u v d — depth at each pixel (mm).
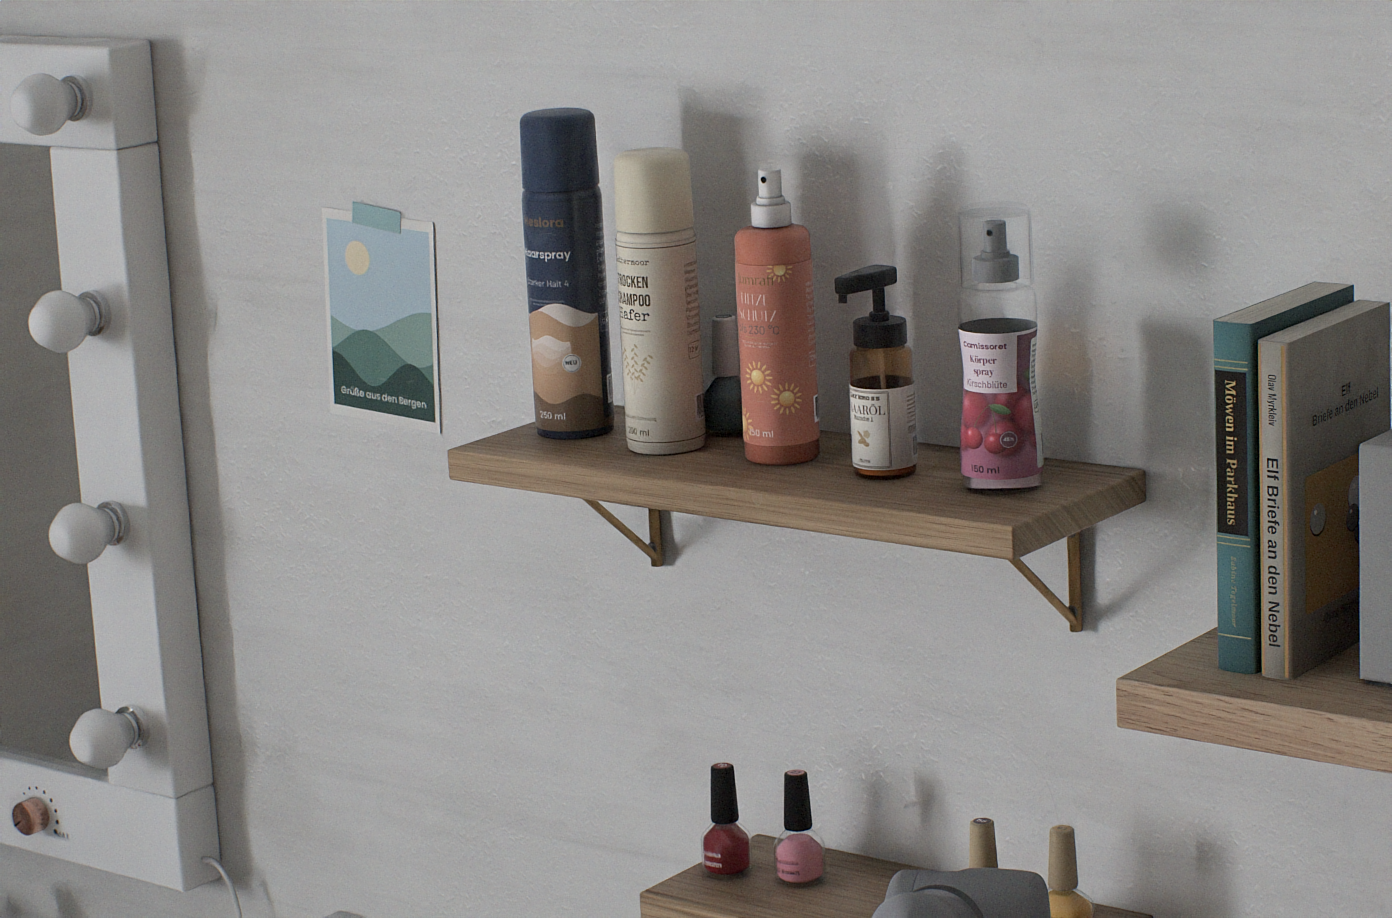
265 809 2577
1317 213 1930
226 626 2559
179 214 2494
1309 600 1825
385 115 2348
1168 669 1849
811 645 2221
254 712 2561
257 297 2463
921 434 2132
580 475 2108
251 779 2579
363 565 2456
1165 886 2093
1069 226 2033
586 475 2105
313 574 2489
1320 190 1926
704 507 2054
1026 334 1972
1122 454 2045
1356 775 1993
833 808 2239
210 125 2455
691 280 2113
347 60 2359
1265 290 1961
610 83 2222
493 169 2299
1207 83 1955
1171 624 2050
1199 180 1972
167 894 2670
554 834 2398
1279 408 1786
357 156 2373
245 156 2440
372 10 2335
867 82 2099
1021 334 1970
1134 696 1833
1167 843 2085
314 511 2475
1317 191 1927
